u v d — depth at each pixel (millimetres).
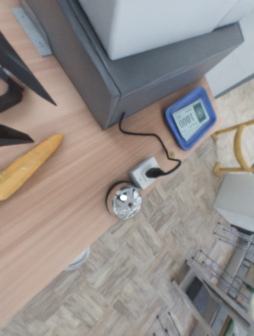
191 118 306
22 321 832
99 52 112
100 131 214
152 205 1316
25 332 837
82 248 195
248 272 1788
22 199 166
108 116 158
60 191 185
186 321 1474
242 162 1424
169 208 1416
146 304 1247
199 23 148
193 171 1611
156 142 265
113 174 221
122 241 1158
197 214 1617
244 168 1472
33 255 169
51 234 178
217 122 364
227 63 844
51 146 159
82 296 996
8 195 148
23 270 164
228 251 1893
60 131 187
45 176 177
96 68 112
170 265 1396
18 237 162
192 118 308
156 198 1342
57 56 176
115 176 223
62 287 938
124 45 109
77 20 105
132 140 240
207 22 157
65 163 189
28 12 162
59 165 185
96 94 144
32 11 153
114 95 117
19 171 143
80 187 197
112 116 170
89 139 205
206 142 1746
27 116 171
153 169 199
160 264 1337
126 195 183
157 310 1301
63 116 190
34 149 150
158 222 1343
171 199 1433
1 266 155
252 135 2357
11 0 167
